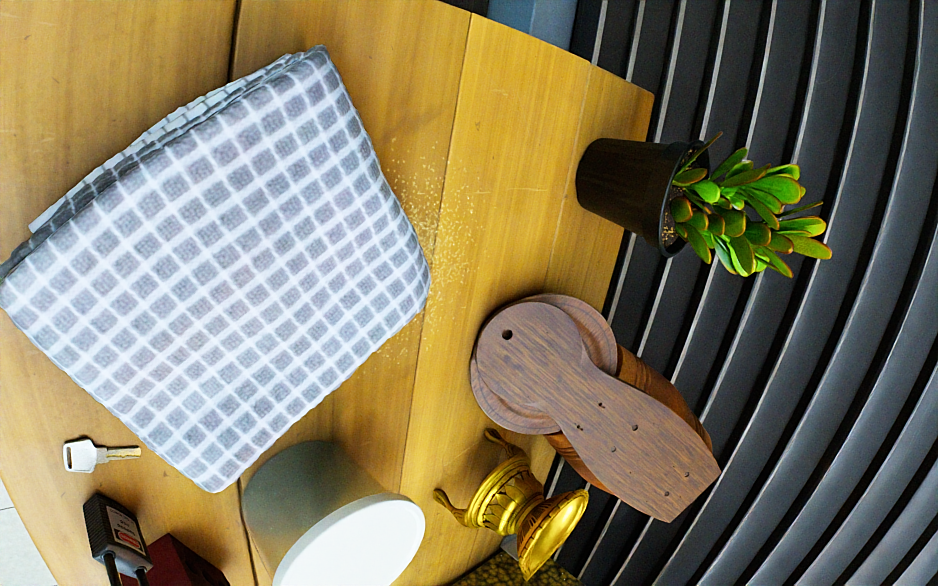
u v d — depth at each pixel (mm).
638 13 595
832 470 484
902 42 353
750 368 570
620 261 697
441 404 422
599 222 496
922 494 386
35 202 160
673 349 655
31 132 149
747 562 579
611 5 635
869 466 445
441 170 320
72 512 213
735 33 511
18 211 156
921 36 329
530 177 387
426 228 331
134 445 233
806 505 510
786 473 536
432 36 271
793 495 528
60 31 141
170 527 267
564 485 842
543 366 409
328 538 254
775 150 507
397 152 290
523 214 399
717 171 379
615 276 710
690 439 430
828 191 464
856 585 445
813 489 496
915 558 374
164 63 179
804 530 513
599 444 427
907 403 407
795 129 475
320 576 263
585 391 415
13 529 685
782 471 540
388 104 271
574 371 411
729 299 583
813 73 443
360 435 364
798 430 517
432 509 487
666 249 414
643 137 500
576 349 407
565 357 408
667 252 397
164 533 265
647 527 706
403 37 259
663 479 439
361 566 289
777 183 287
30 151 151
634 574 737
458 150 323
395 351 356
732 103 537
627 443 428
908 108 362
